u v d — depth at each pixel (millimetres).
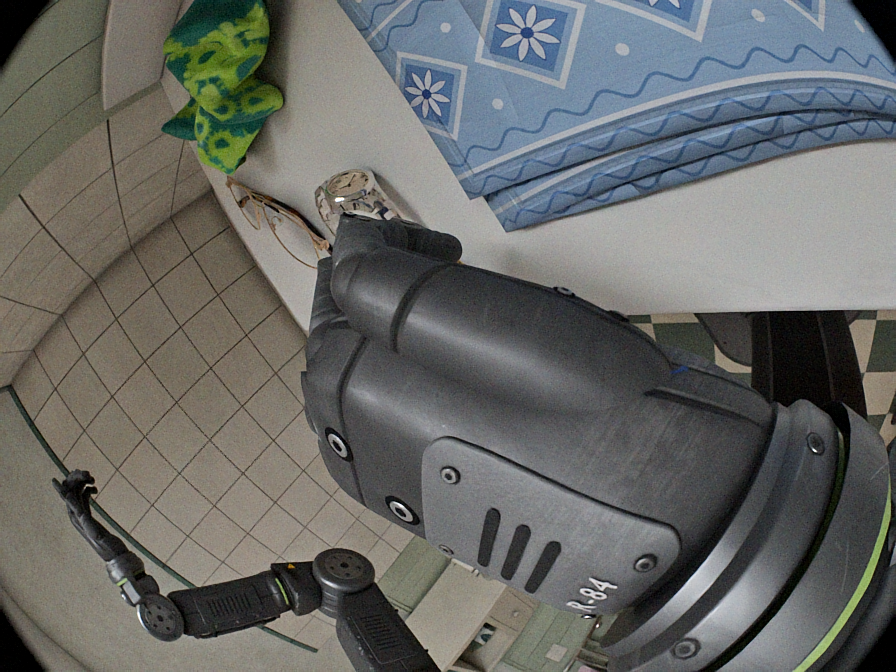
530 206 129
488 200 145
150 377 787
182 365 861
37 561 321
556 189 118
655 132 82
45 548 380
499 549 52
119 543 252
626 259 128
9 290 229
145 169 436
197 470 870
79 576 461
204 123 162
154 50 166
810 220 69
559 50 80
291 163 204
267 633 935
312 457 1150
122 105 224
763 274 93
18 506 334
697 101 67
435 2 84
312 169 197
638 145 90
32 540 340
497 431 50
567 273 149
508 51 88
